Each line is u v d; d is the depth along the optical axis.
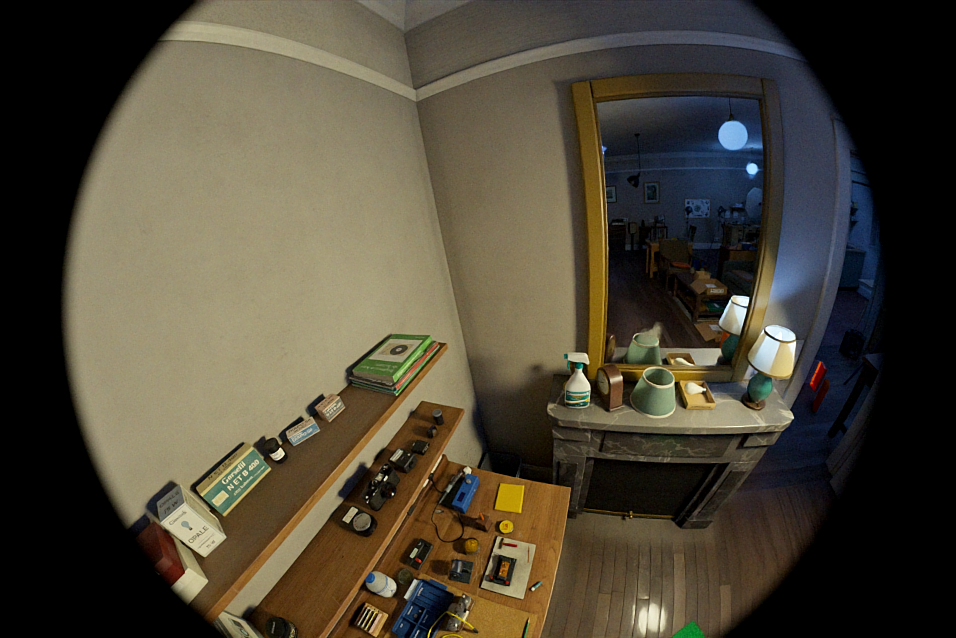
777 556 0.569
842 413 0.859
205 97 0.285
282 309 0.510
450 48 0.786
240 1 0.247
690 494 1.005
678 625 0.561
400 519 0.565
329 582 0.390
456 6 0.684
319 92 0.532
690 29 0.459
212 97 0.298
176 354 0.301
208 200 0.344
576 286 1.030
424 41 0.799
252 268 0.443
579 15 0.583
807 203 0.510
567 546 1.188
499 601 0.565
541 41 0.676
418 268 1.006
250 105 0.378
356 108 0.660
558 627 0.770
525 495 0.929
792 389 0.743
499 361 1.349
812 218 0.517
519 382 1.359
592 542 1.171
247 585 0.296
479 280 1.192
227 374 0.389
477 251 1.135
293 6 0.373
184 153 0.282
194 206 0.321
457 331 1.314
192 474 0.288
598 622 0.740
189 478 0.280
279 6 0.340
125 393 0.207
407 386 0.637
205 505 0.291
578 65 0.676
